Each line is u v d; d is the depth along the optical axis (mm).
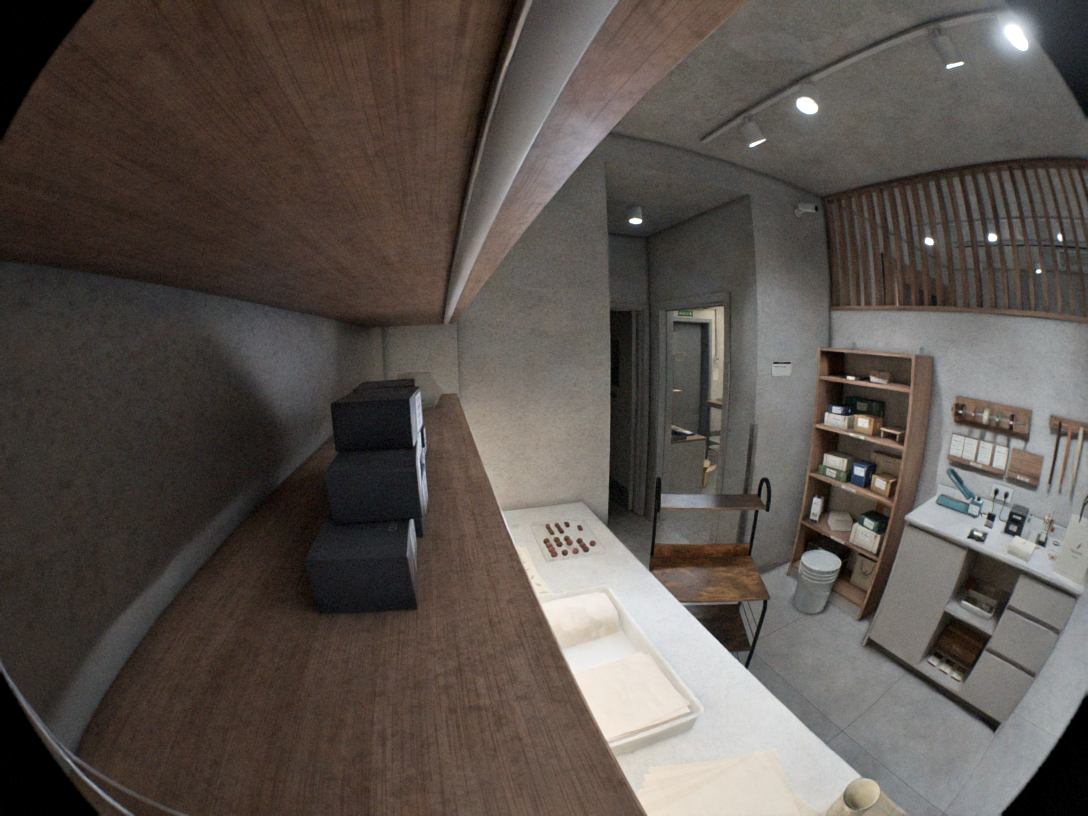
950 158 1152
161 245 151
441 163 144
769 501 1660
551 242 1948
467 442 802
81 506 127
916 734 854
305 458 672
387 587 266
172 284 245
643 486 4006
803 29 778
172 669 142
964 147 972
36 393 89
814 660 1697
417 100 94
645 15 59
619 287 3636
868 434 2054
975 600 1054
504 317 1946
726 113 1557
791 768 501
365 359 1356
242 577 277
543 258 1950
